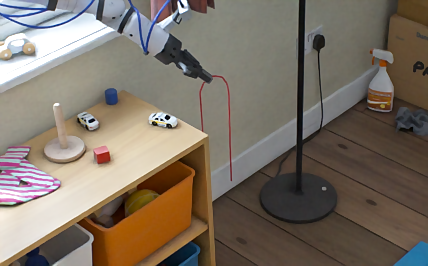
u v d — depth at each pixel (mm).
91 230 2271
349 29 3386
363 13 3417
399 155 3308
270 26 3003
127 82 2589
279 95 3204
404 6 3441
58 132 2265
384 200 3089
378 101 3534
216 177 3080
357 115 3547
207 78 2295
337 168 3257
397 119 3490
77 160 2273
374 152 3333
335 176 3217
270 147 3263
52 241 2364
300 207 3044
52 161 2270
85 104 2496
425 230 2948
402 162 3271
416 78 3521
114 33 2425
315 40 3207
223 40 2844
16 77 2233
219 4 2761
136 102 2497
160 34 2213
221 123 3008
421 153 3313
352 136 3425
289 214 3021
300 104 2879
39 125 2398
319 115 3434
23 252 1998
